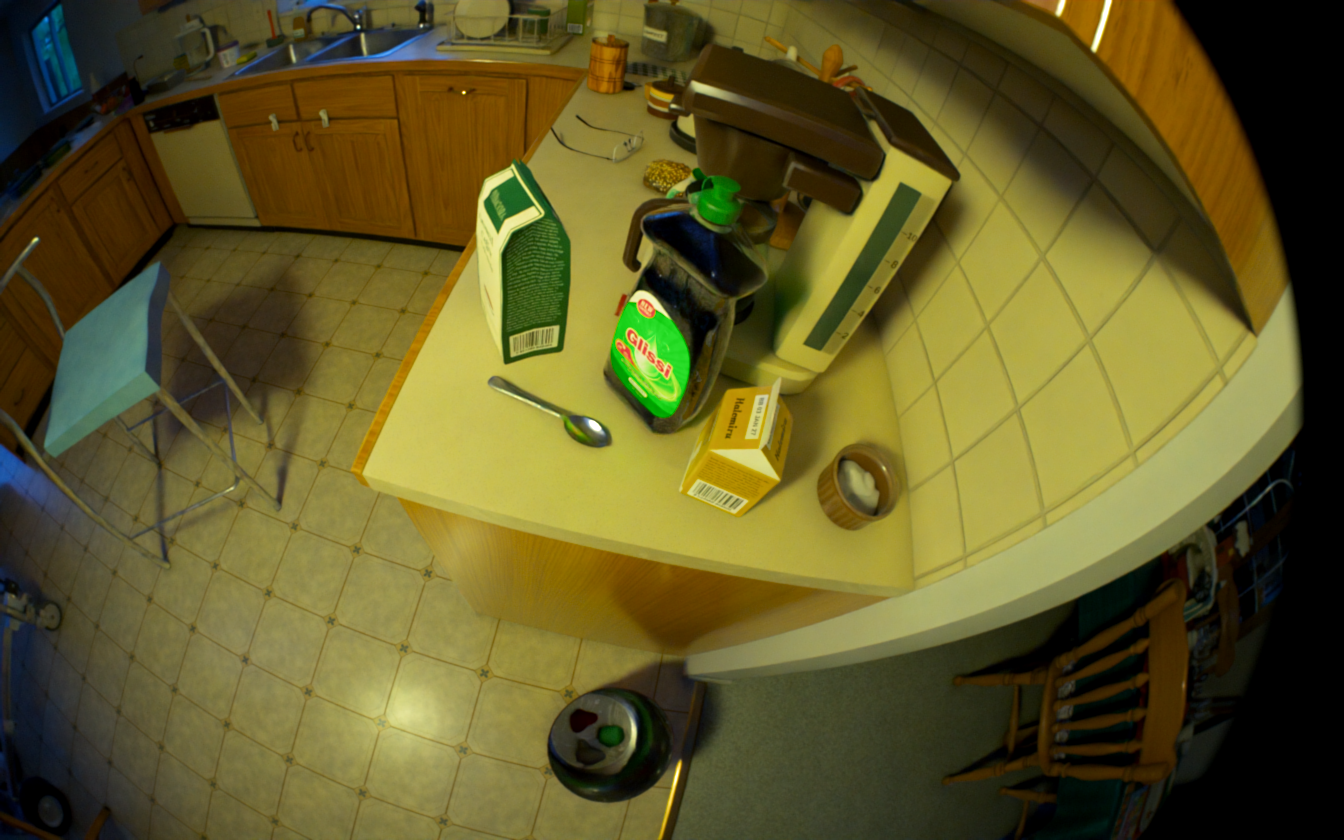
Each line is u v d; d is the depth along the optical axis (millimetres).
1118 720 325
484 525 496
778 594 501
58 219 1158
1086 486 206
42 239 1100
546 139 835
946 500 401
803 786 966
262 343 1666
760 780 988
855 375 568
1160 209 105
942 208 455
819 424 521
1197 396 89
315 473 1404
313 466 1416
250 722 968
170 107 1296
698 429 506
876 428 524
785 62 498
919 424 483
